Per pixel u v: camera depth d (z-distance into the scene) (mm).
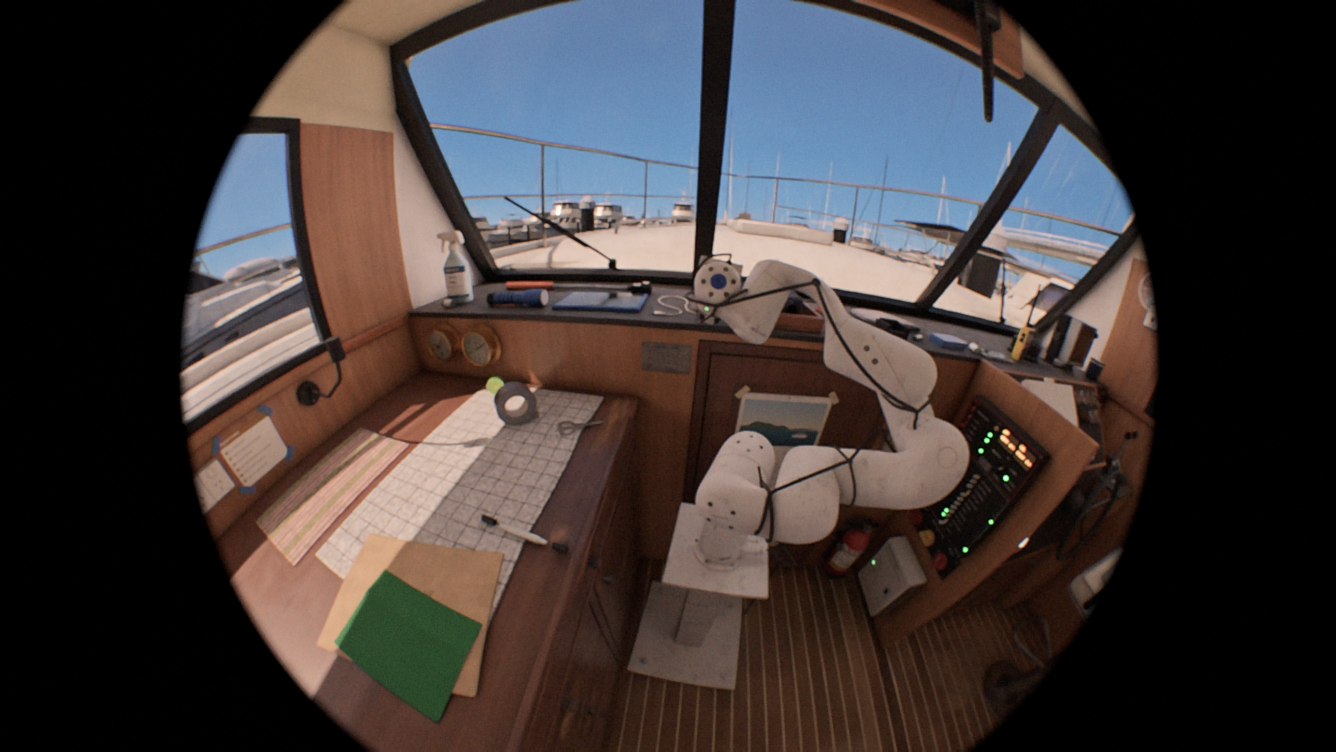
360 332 621
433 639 232
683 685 744
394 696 151
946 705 460
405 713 140
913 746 374
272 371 354
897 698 564
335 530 319
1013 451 477
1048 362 700
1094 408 511
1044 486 381
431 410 690
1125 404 425
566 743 276
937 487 279
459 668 212
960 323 1051
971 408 653
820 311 904
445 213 886
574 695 344
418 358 871
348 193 485
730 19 399
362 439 536
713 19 404
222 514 184
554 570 374
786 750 495
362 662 166
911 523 870
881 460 351
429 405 709
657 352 774
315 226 417
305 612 177
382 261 662
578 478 548
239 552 172
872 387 376
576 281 1174
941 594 609
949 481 271
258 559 190
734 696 699
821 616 955
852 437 831
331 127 358
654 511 1071
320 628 173
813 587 1086
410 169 671
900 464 325
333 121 355
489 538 399
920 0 171
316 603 199
